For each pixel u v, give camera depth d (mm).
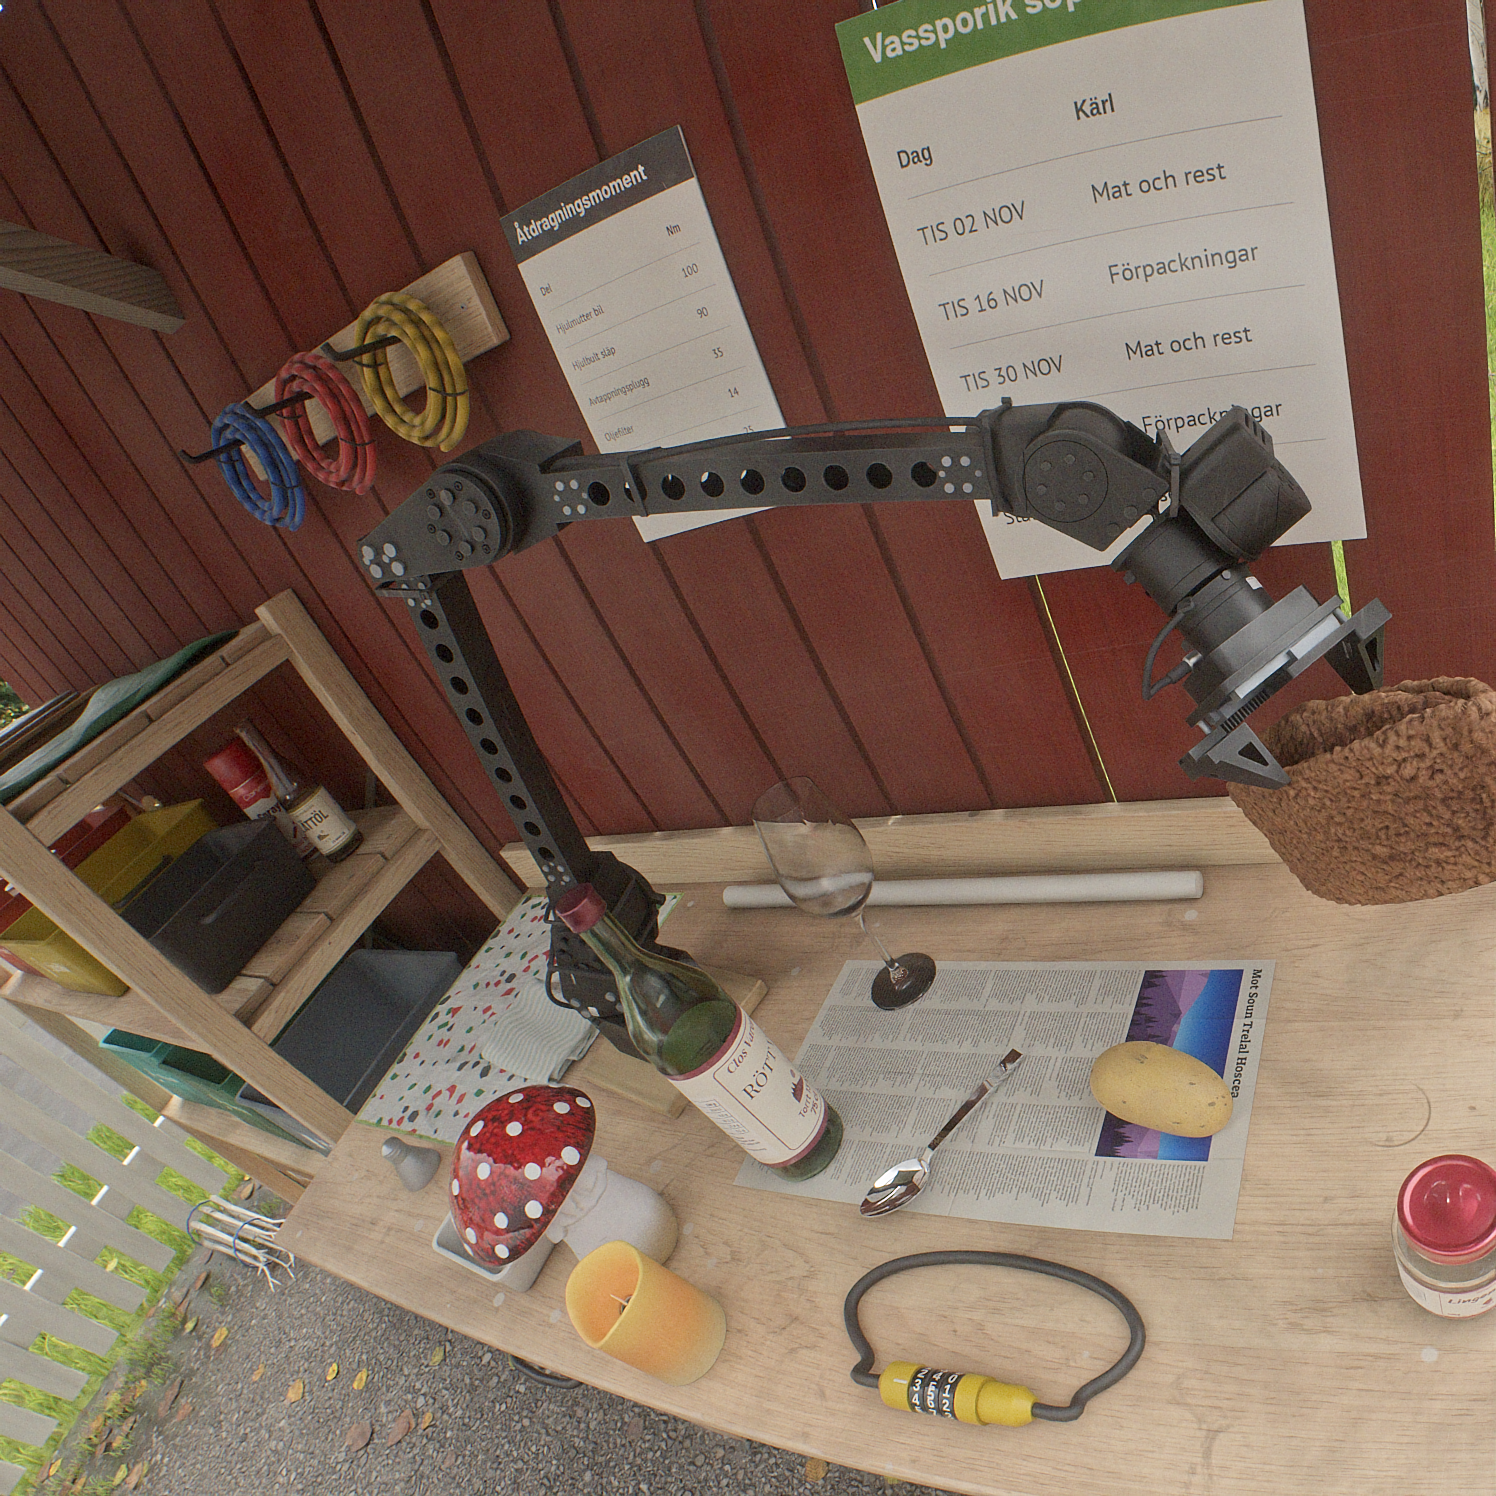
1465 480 605
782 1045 714
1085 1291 541
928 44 396
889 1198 589
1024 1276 549
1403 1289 531
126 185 319
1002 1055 694
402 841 807
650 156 417
